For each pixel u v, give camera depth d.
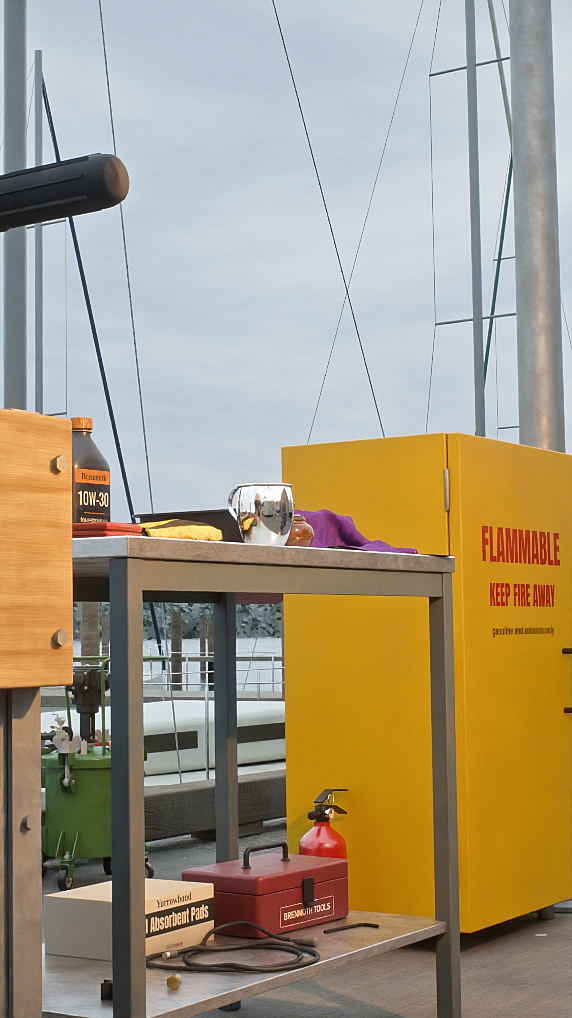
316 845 3.543
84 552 2.180
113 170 1.142
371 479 3.691
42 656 1.695
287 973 2.412
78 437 2.702
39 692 1.753
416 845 3.578
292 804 3.758
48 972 2.437
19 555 1.675
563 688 3.956
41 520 1.705
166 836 5.333
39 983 1.728
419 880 3.569
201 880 2.748
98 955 2.526
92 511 2.688
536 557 3.868
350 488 3.720
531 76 4.306
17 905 1.707
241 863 2.845
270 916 2.696
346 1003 3.104
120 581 2.149
